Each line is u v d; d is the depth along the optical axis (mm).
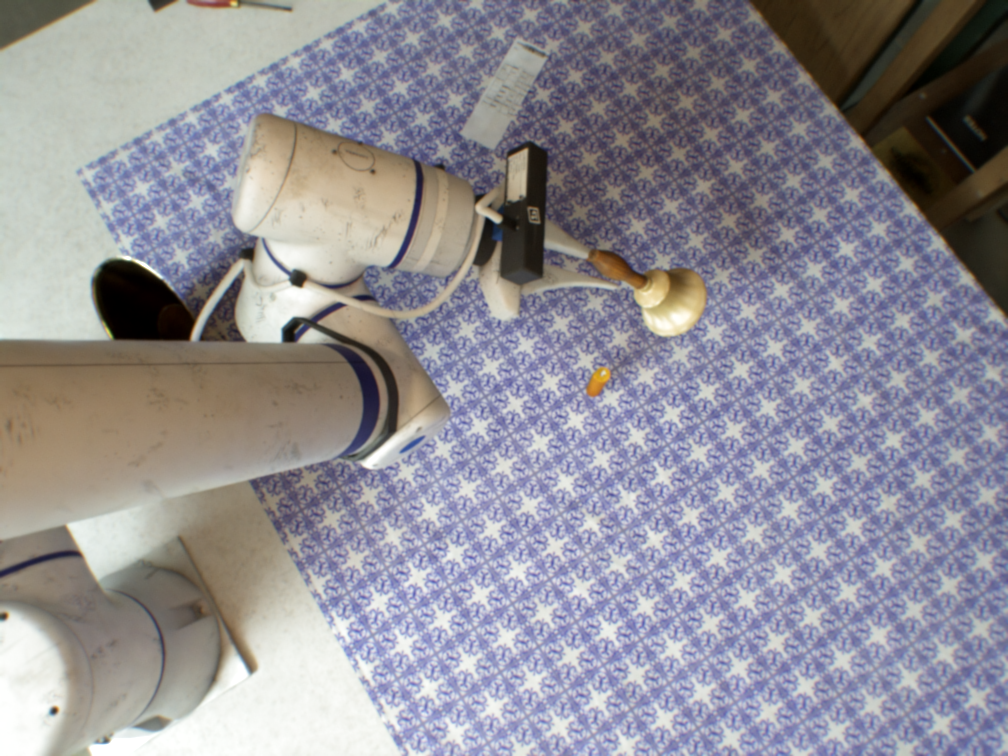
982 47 1930
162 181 1044
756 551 932
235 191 618
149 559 927
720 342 988
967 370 977
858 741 885
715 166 1041
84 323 1003
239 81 1077
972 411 966
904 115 1431
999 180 1109
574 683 902
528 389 978
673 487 949
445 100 1066
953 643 907
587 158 1046
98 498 369
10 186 1046
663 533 938
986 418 964
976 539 933
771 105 1060
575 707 896
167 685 814
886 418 965
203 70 1081
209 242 1024
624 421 968
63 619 662
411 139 1054
